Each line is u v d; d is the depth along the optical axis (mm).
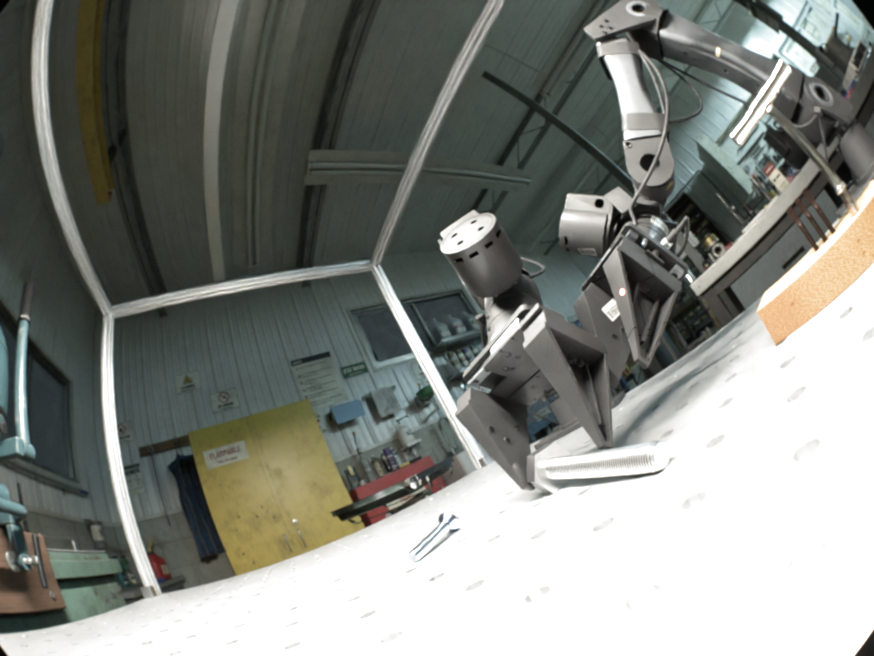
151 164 1527
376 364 3079
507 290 317
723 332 334
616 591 69
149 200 1735
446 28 1737
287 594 244
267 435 1882
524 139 3186
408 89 2140
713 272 789
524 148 3319
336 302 3268
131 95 1041
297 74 1636
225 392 2322
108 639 83
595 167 3537
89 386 1685
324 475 1887
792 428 65
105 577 333
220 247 772
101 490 1363
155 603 275
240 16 1067
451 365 3361
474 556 180
